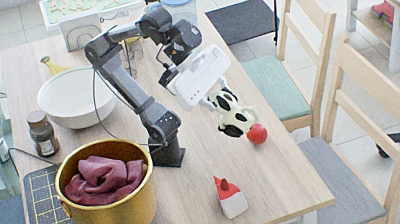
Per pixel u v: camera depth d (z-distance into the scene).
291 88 2.456
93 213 1.483
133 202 1.503
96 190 1.509
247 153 1.800
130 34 1.551
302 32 2.378
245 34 3.401
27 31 3.937
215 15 3.591
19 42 3.846
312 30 3.563
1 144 2.395
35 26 3.974
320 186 1.670
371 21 3.310
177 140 1.771
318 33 3.532
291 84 2.476
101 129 1.962
